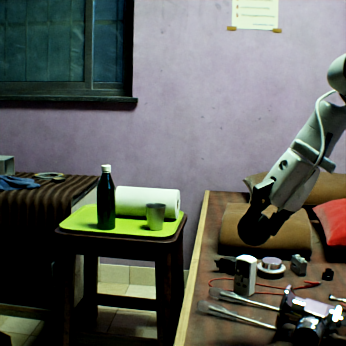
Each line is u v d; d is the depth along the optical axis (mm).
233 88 2254
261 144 2292
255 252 1476
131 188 1851
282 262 1447
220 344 987
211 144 2319
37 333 1975
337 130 881
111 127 2358
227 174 2340
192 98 2285
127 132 2354
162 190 1832
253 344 986
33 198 1962
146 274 2485
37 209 1946
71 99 2327
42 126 2397
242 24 2186
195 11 2200
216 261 1361
